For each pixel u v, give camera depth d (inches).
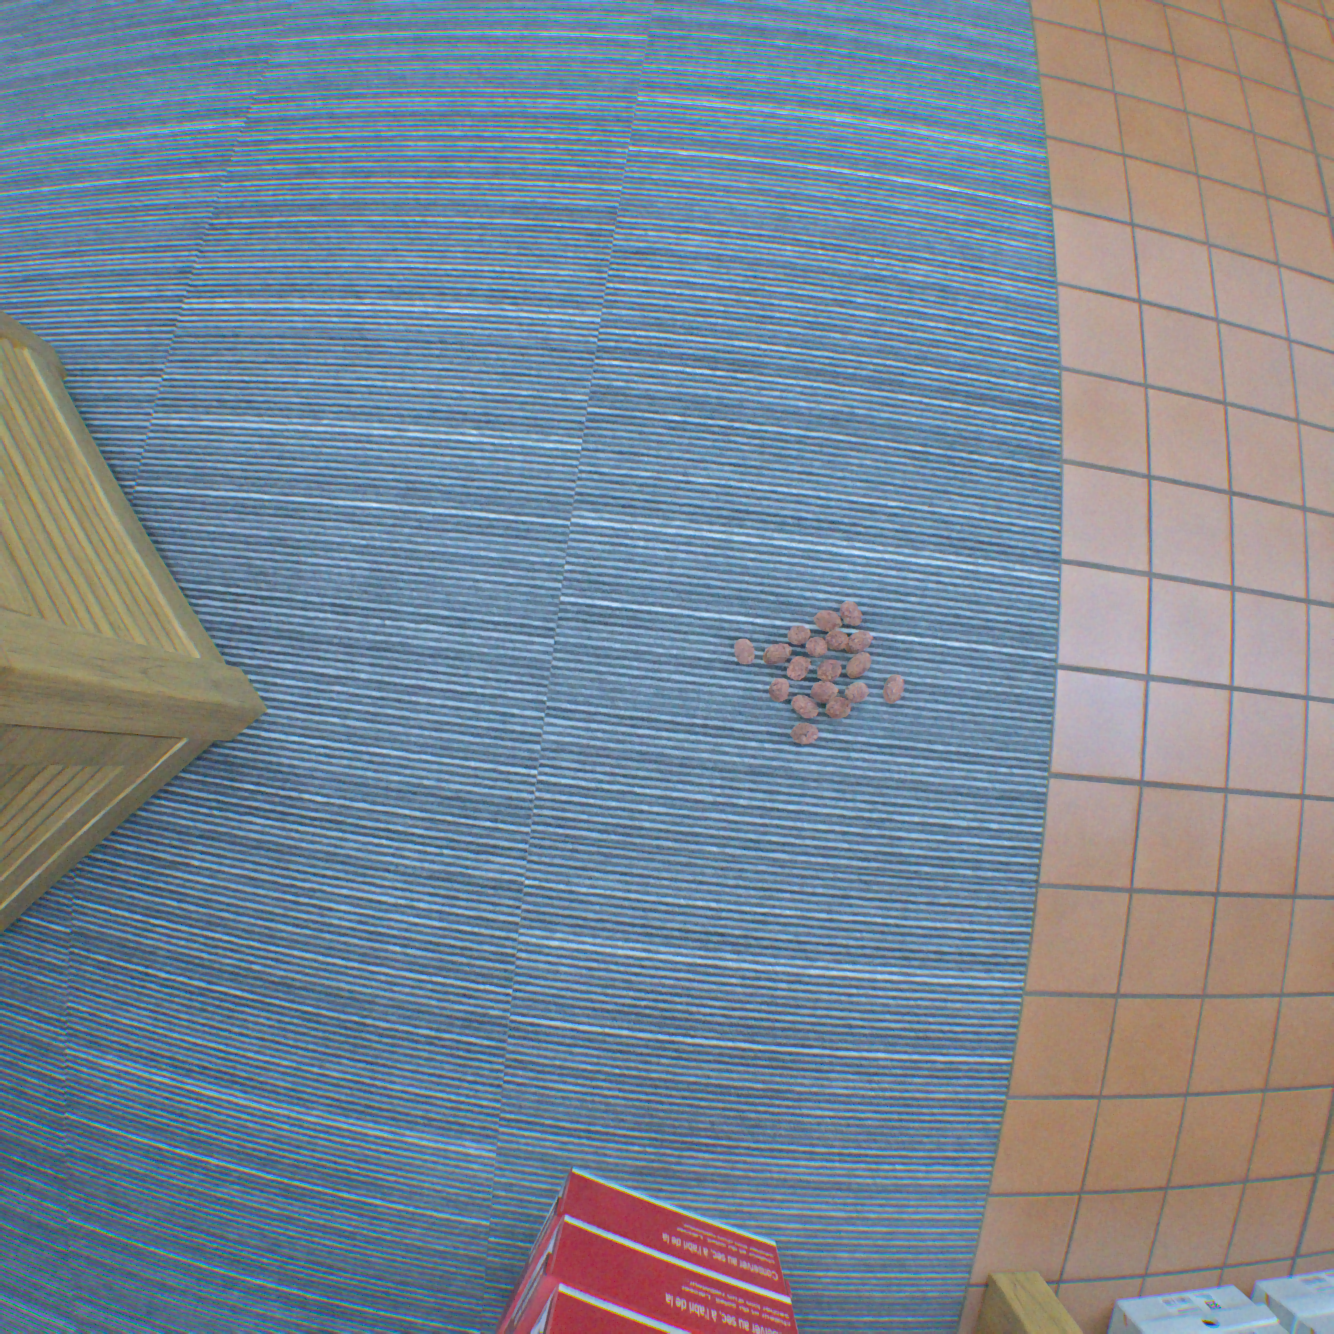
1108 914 31.25
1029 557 33.08
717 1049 30.97
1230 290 34.54
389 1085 30.96
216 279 35.40
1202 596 32.75
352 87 36.64
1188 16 36.85
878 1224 29.88
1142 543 33.08
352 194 35.77
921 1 36.82
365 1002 31.39
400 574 33.44
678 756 32.38
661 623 33.01
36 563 23.04
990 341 34.27
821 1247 29.81
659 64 36.38
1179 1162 29.77
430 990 31.42
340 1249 30.05
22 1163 30.48
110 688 22.41
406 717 32.74
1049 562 33.04
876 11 36.73
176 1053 31.16
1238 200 35.19
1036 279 34.63
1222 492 33.39
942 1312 29.25
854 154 35.54
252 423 34.41
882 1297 29.43
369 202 35.68
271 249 35.51
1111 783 31.98
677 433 33.94
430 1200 30.32
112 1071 31.06
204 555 33.73
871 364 34.19
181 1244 30.04
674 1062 30.93
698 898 31.70
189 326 35.12
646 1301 22.89
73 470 29.70
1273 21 36.91
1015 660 32.58
